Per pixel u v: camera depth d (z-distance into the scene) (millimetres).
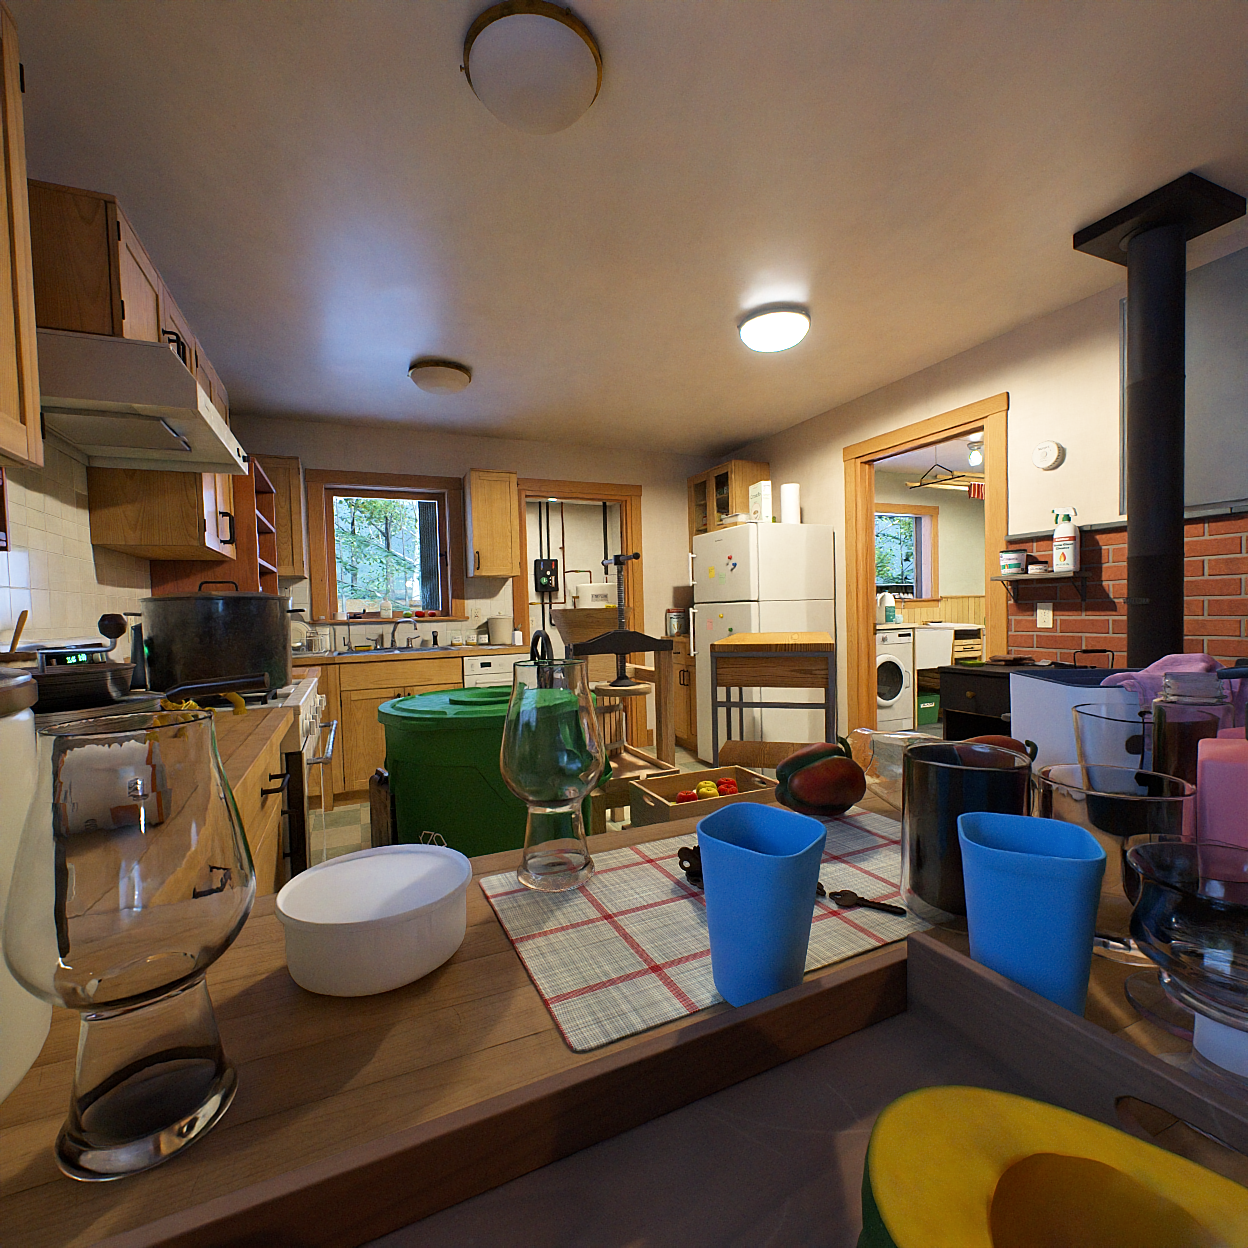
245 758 1010
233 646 1565
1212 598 2304
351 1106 285
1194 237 2154
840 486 4065
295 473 3763
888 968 324
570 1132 248
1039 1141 180
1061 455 2787
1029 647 2937
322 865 436
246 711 1493
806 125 1675
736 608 3968
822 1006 305
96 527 2034
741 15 1358
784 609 3919
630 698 5090
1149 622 2120
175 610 1517
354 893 396
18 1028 280
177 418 1665
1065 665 2670
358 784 3682
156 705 887
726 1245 212
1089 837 328
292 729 1597
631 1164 244
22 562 1600
